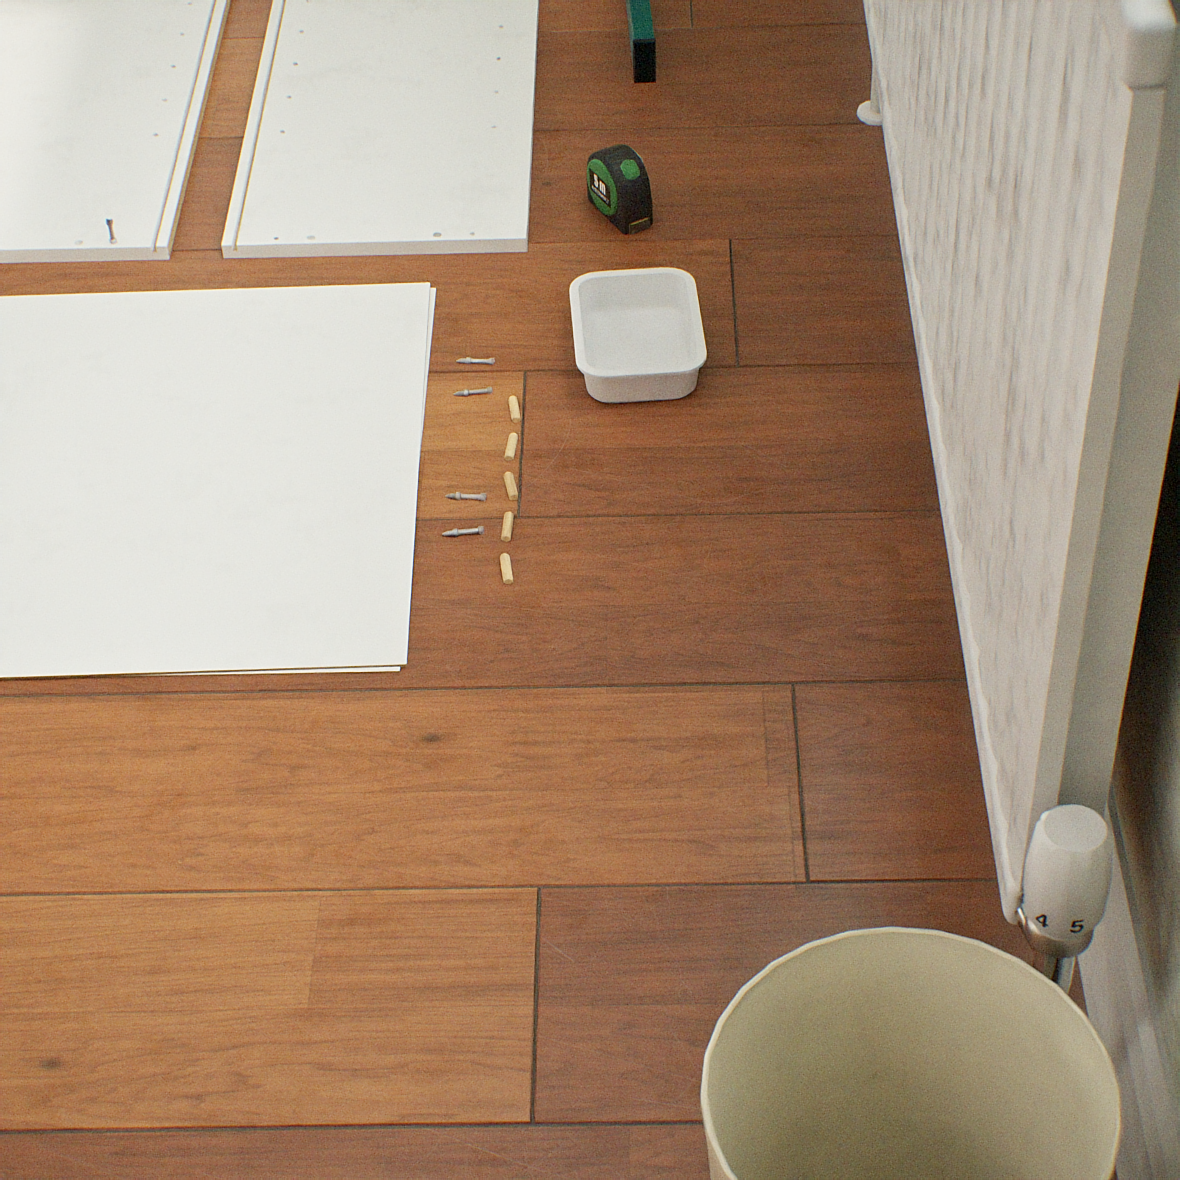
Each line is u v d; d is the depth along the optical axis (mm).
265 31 2476
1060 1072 1253
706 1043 1515
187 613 1818
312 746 1718
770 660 1769
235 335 2079
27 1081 1509
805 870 1619
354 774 1696
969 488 1536
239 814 1671
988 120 1434
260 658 1779
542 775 1690
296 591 1833
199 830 1661
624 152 2165
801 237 2173
